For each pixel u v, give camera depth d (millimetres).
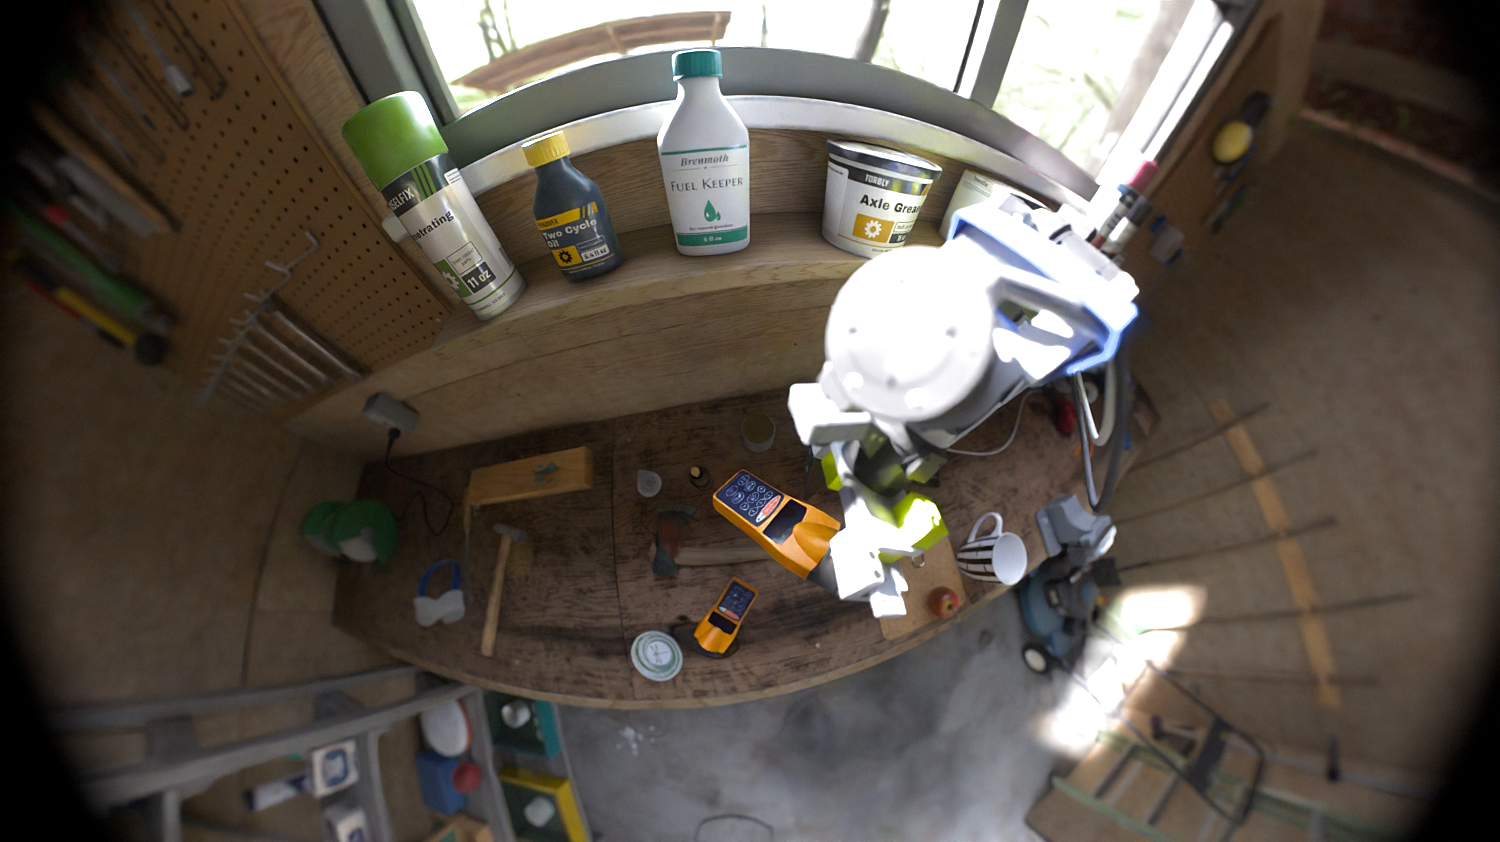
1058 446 557
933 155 229
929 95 171
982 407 93
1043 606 786
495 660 273
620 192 222
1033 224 86
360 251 105
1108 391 60
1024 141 198
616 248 200
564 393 480
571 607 370
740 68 149
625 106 157
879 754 608
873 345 87
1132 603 587
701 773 572
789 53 140
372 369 218
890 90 171
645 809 409
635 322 383
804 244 236
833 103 158
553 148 113
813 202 280
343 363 174
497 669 263
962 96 166
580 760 517
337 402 226
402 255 149
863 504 153
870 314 88
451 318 192
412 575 312
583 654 324
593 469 527
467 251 134
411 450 478
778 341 502
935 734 625
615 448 556
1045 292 62
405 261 151
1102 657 494
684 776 554
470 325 182
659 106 140
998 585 388
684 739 675
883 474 157
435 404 375
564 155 122
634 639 354
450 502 424
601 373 461
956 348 65
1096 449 543
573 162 178
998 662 785
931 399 71
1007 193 76
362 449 381
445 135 100
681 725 717
